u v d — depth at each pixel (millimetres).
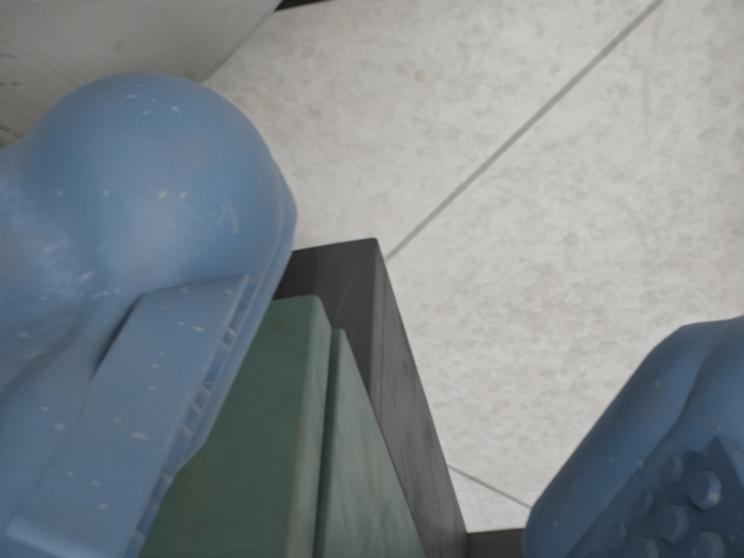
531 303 463
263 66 386
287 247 77
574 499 92
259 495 277
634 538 86
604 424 91
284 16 372
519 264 448
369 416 369
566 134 402
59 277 66
